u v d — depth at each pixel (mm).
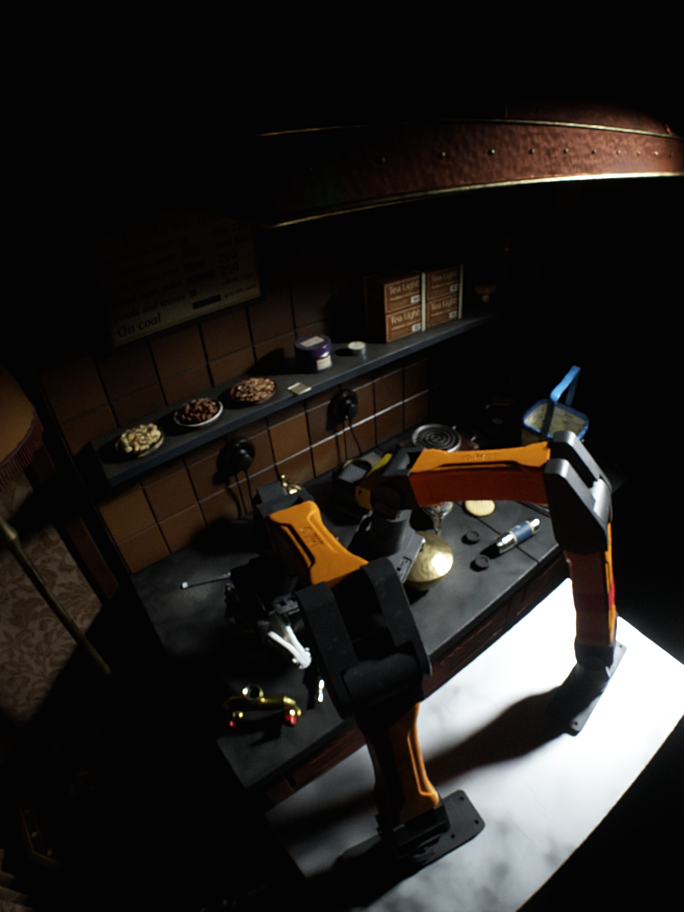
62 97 559
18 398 584
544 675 785
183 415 842
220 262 837
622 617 1873
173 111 571
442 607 945
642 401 1717
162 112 617
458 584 986
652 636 1784
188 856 1128
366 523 844
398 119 395
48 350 718
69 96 565
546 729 709
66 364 751
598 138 591
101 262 703
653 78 694
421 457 664
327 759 887
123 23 551
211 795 1381
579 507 531
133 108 633
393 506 673
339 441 1261
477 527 1108
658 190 1615
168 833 1034
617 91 615
